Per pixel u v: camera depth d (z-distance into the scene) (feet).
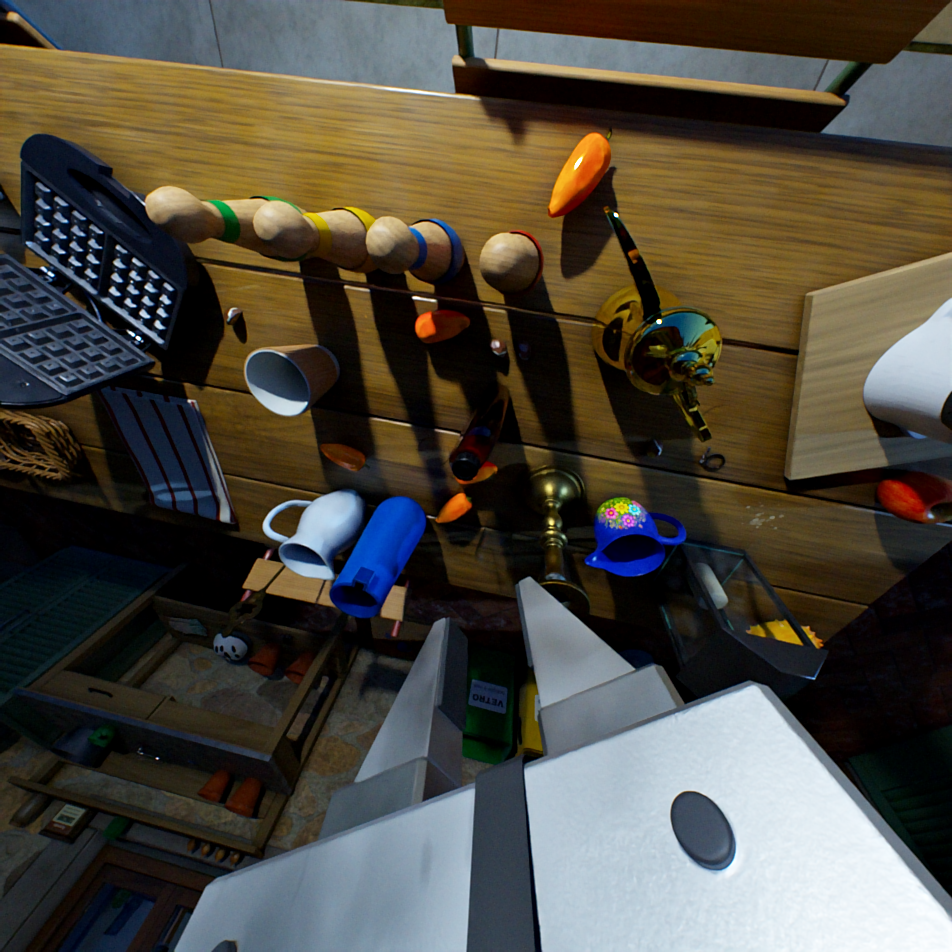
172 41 3.096
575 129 1.219
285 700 7.204
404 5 2.764
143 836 5.402
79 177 1.483
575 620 0.296
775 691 1.445
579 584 2.454
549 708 0.235
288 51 3.005
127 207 1.523
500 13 1.064
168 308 1.706
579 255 1.414
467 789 0.178
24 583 7.139
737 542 2.039
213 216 1.034
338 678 7.489
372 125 1.304
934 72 2.500
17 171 1.601
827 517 1.856
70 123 1.464
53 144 1.395
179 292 1.640
